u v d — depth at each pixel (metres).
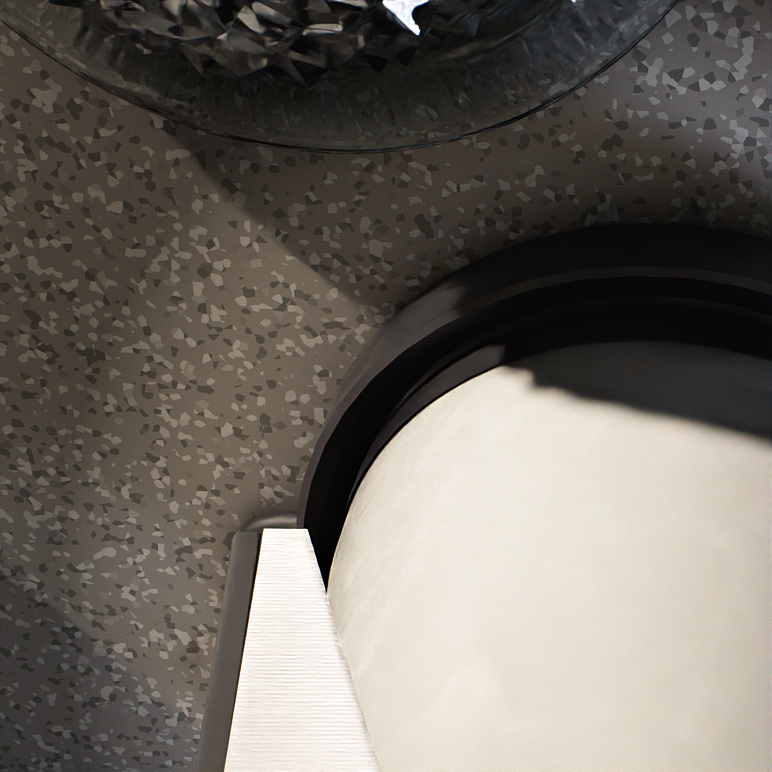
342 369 0.448
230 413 0.457
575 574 0.347
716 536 0.357
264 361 0.447
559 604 0.342
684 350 0.398
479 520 0.366
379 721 0.341
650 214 0.418
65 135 0.411
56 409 0.458
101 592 0.495
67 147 0.413
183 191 0.419
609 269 0.402
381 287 0.433
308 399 0.453
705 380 0.390
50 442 0.465
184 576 0.491
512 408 0.390
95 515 0.479
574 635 0.335
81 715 0.524
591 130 0.406
